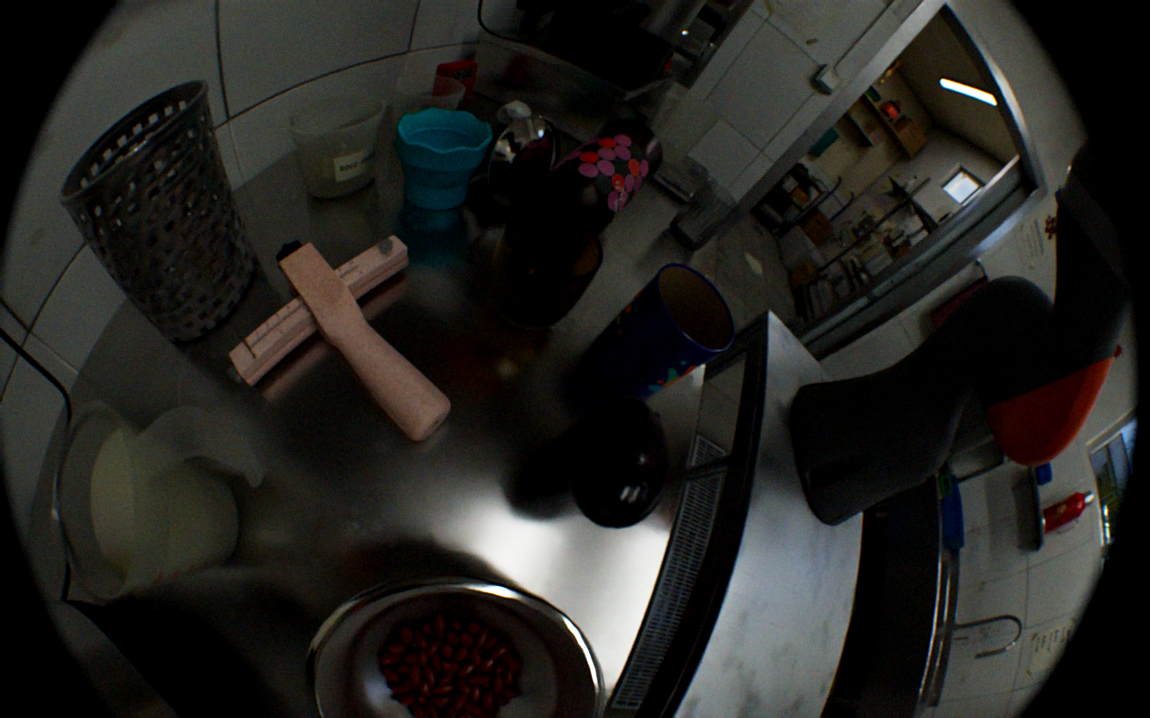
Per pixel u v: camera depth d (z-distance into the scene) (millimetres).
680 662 224
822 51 543
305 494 162
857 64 498
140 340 119
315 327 199
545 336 290
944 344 214
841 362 1510
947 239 760
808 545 315
